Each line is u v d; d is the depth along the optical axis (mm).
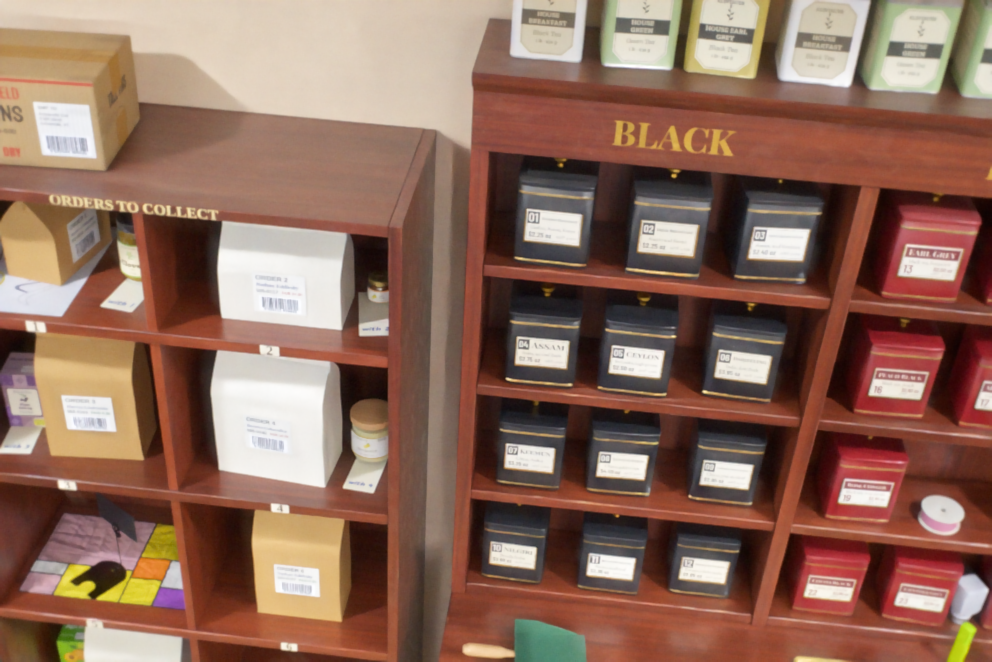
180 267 2032
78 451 2200
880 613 2384
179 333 1950
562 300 2073
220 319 1989
